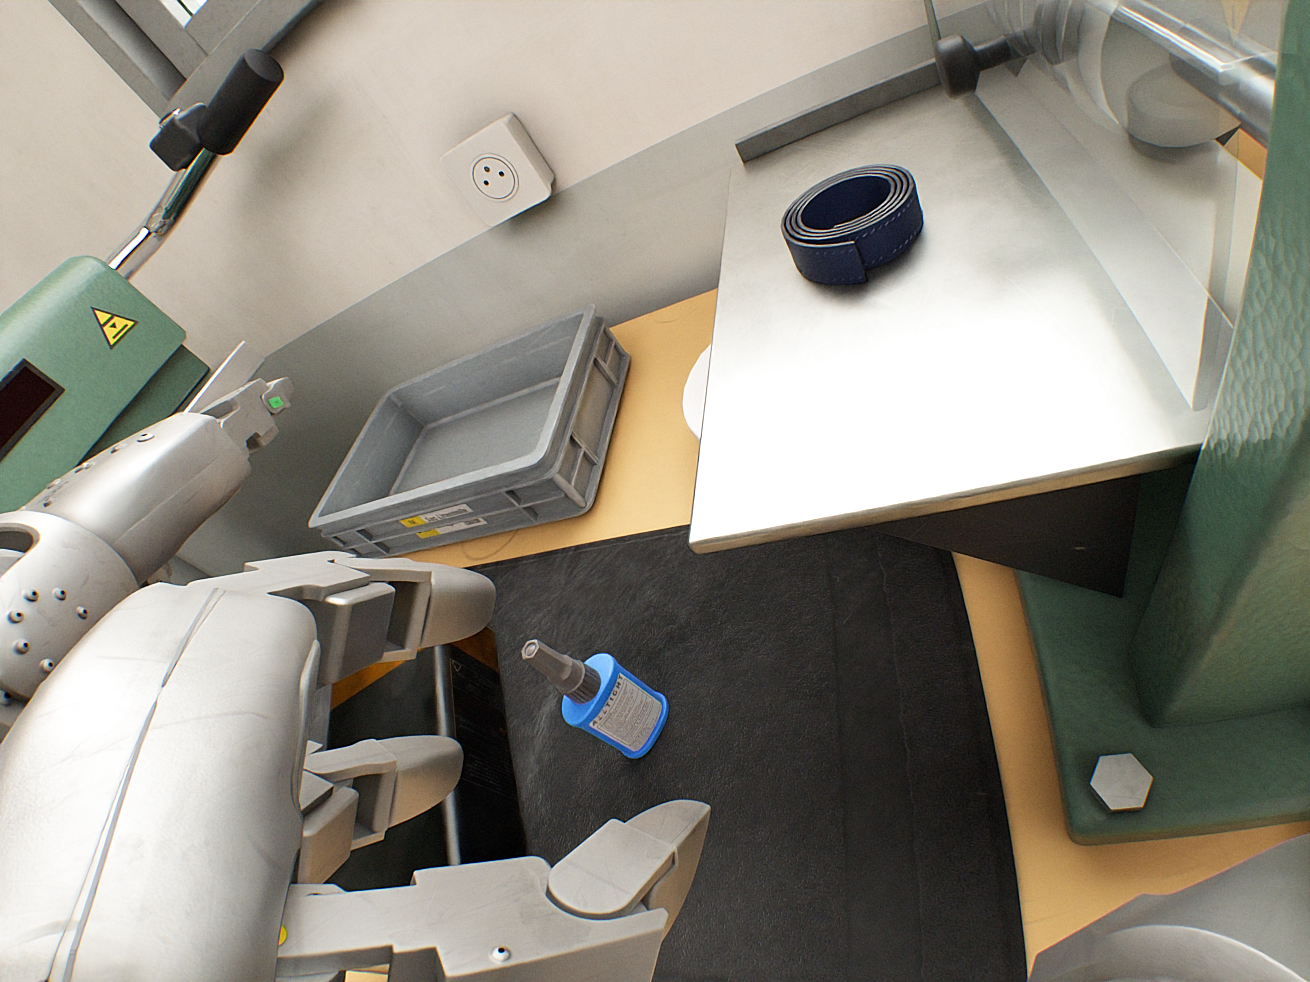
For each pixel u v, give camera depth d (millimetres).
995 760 243
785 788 280
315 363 812
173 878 53
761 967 235
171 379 478
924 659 286
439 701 340
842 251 244
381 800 164
